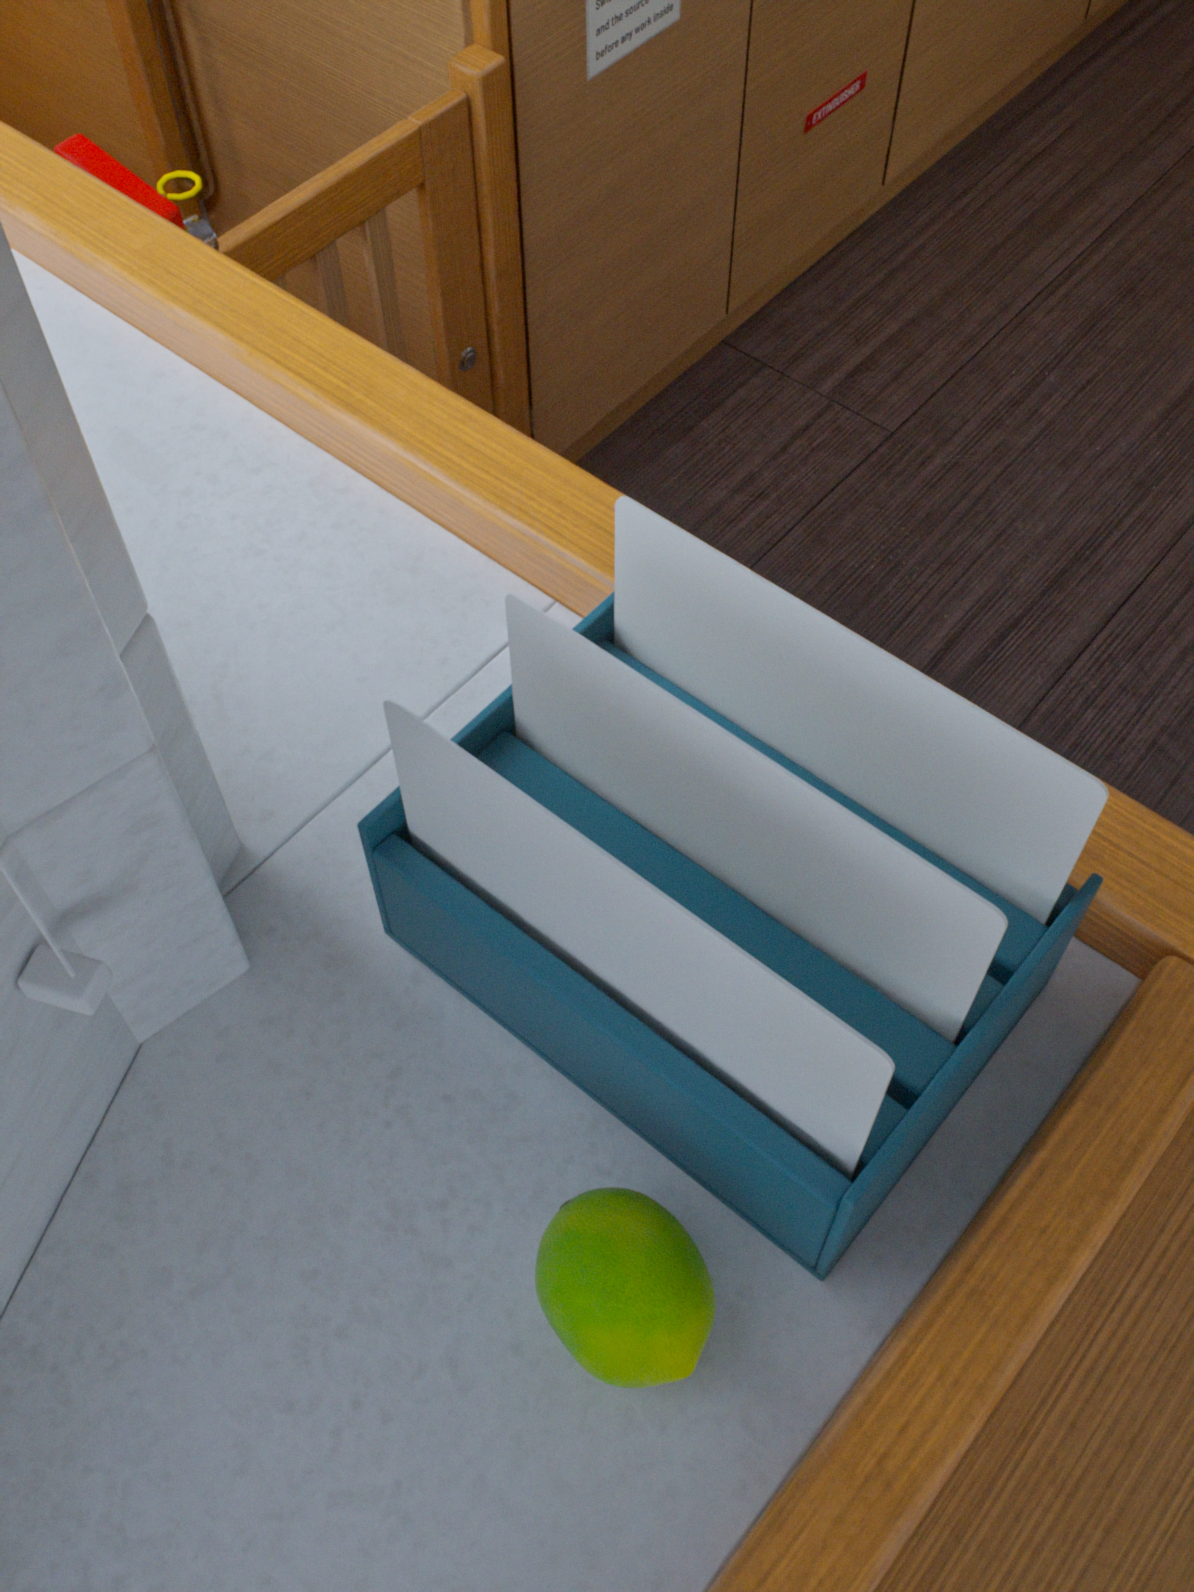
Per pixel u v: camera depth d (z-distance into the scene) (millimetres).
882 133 2161
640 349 1961
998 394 2121
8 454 320
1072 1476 509
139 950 472
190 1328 455
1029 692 1825
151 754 417
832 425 2089
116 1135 490
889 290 2250
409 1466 433
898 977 443
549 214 1649
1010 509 1996
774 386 2134
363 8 1515
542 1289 430
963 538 1968
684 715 426
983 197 2375
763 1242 469
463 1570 418
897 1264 464
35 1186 460
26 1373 448
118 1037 491
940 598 1910
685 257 1923
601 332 1864
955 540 1966
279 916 535
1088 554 1950
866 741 467
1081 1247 440
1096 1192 449
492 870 459
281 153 1779
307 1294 461
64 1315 458
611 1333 414
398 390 648
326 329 671
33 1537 424
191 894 471
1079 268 2275
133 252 703
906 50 2085
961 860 475
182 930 480
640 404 2104
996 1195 451
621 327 1895
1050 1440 515
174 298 684
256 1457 435
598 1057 462
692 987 414
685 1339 418
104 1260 467
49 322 717
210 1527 425
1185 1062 472
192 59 1774
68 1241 470
